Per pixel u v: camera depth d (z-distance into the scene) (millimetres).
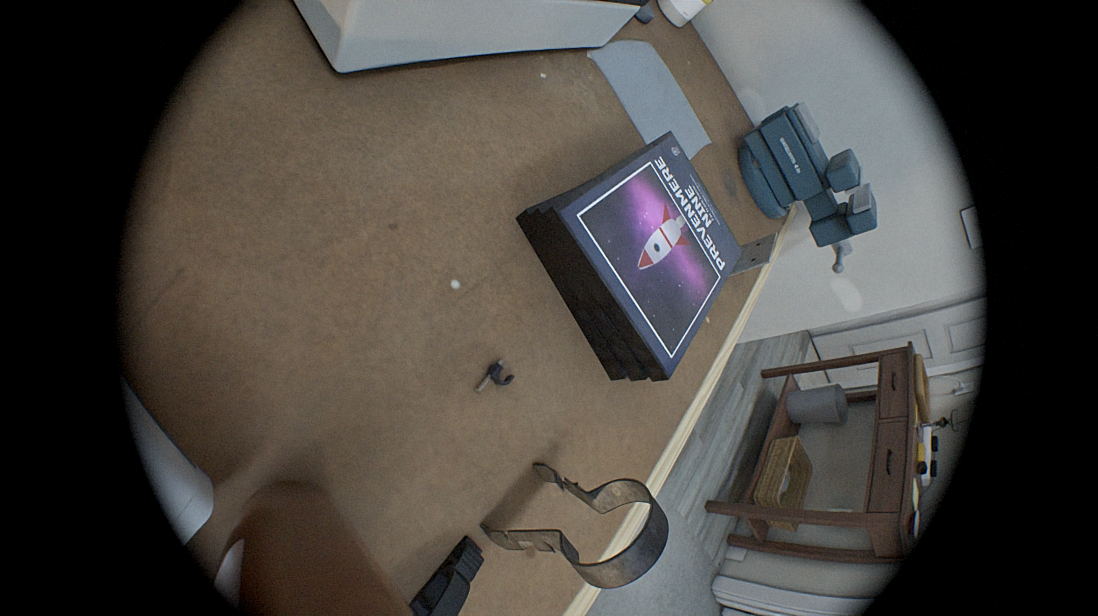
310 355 168
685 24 574
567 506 227
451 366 207
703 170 452
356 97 212
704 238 323
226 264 155
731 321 398
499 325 231
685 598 1453
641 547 127
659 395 301
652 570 1389
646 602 1333
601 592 1235
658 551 130
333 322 178
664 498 1519
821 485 1672
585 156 322
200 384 139
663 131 416
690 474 1649
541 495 219
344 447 167
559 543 159
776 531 1619
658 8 525
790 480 1757
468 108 260
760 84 593
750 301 438
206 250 151
